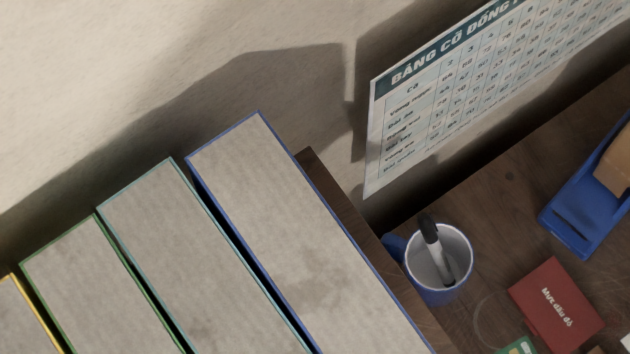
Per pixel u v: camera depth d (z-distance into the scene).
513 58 1.136
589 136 1.493
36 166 0.793
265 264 0.783
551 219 1.415
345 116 1.116
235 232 0.791
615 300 1.426
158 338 0.768
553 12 1.091
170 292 0.778
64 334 0.770
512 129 1.608
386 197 1.480
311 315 0.772
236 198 0.798
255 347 0.766
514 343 1.411
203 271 0.782
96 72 0.737
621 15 1.264
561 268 1.425
